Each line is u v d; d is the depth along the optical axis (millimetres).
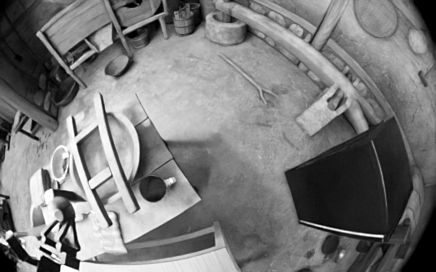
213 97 1307
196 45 1631
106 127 396
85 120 1235
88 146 457
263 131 1171
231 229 871
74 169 376
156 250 790
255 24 1148
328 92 776
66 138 1148
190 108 1263
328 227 524
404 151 255
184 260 399
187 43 1656
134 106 581
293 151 1095
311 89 1368
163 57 1549
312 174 682
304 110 1167
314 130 1064
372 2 284
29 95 757
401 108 492
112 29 1127
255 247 800
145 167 479
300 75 1449
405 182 194
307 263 671
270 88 1354
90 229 362
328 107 794
